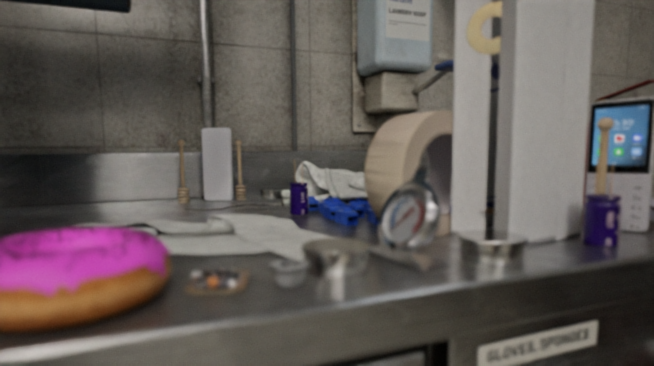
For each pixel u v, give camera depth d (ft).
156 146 2.481
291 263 0.829
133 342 0.598
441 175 1.413
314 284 0.816
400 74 2.676
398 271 0.898
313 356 0.704
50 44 2.241
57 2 1.685
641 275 1.000
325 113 2.847
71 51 2.279
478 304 0.824
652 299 1.126
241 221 1.294
